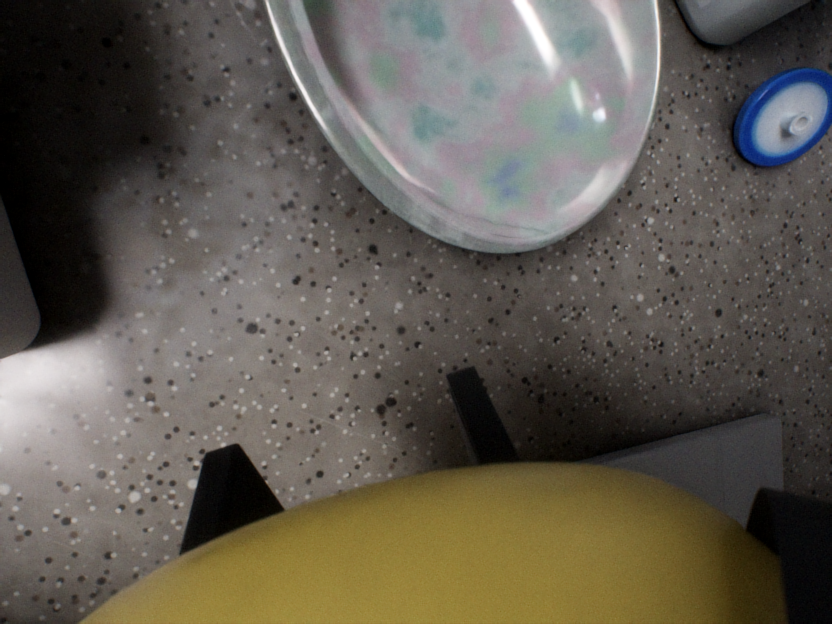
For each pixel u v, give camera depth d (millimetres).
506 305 158
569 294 165
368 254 144
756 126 171
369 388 147
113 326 126
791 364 197
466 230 124
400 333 148
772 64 182
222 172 130
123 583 132
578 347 167
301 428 142
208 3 126
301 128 135
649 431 179
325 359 142
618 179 130
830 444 207
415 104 140
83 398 125
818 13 186
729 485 181
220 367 134
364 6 130
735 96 178
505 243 127
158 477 132
